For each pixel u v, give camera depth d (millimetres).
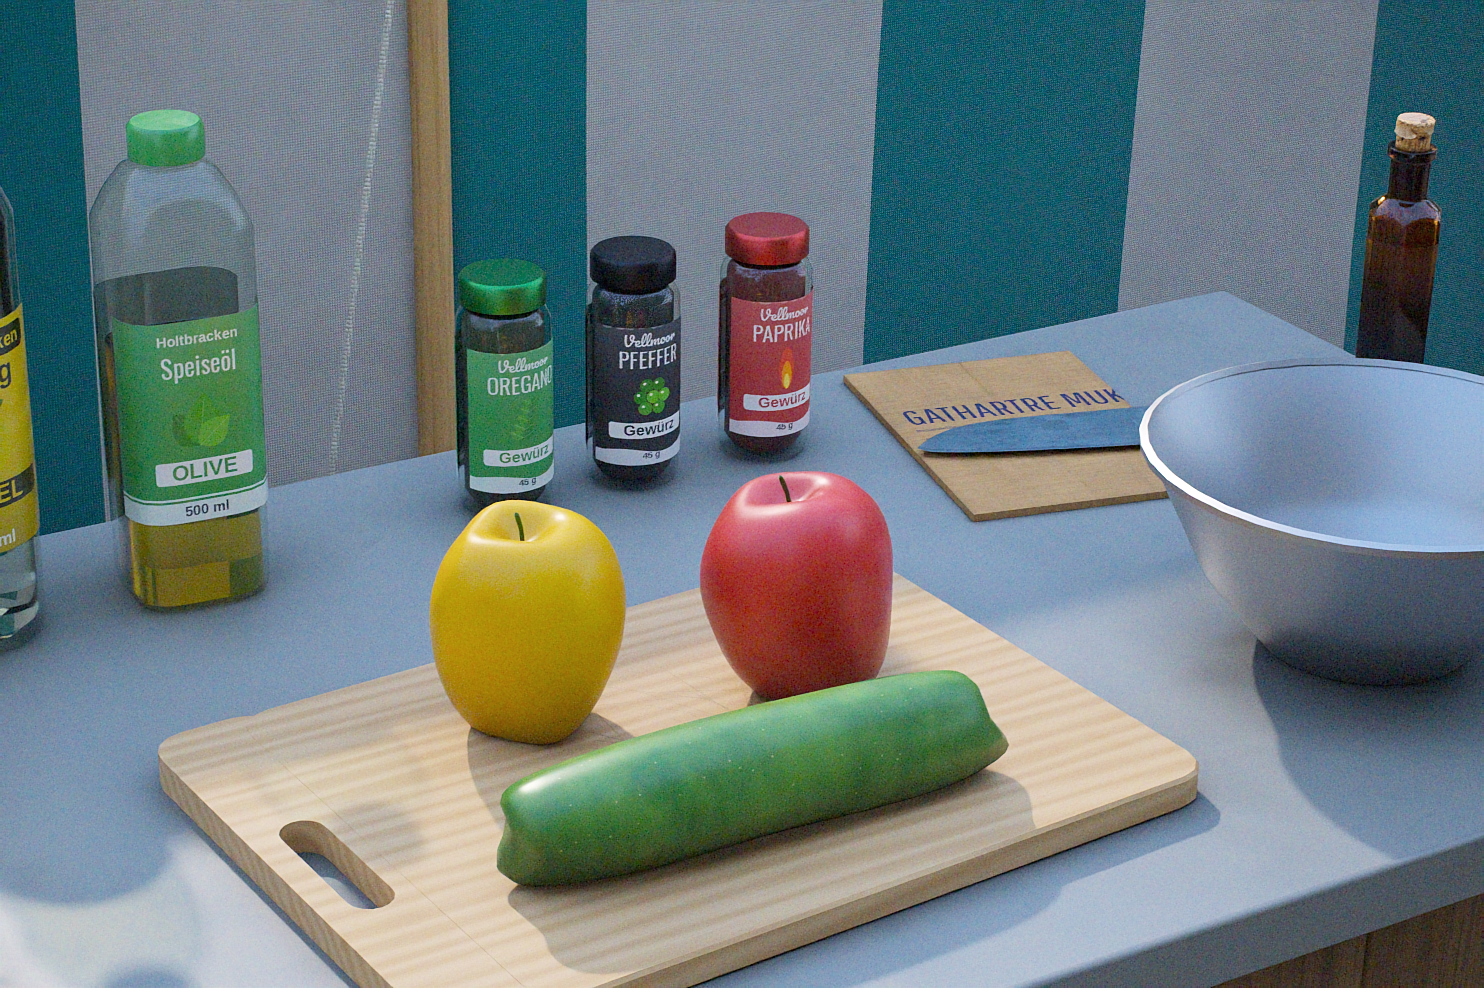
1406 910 1157
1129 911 1110
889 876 1103
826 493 1197
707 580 1199
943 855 1117
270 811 1138
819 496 1193
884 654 1221
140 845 1140
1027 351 1613
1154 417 1305
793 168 1839
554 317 1787
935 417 1519
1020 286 1970
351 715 1207
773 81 1806
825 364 1911
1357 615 1223
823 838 1127
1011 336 1632
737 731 1104
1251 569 1235
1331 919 1136
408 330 1737
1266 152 2037
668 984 1052
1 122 1565
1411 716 1250
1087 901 1116
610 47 1740
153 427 1276
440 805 1144
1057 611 1333
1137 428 1500
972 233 1932
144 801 1170
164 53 1597
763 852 1117
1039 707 1222
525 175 1742
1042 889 1123
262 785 1155
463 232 1734
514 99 1720
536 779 1081
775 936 1074
